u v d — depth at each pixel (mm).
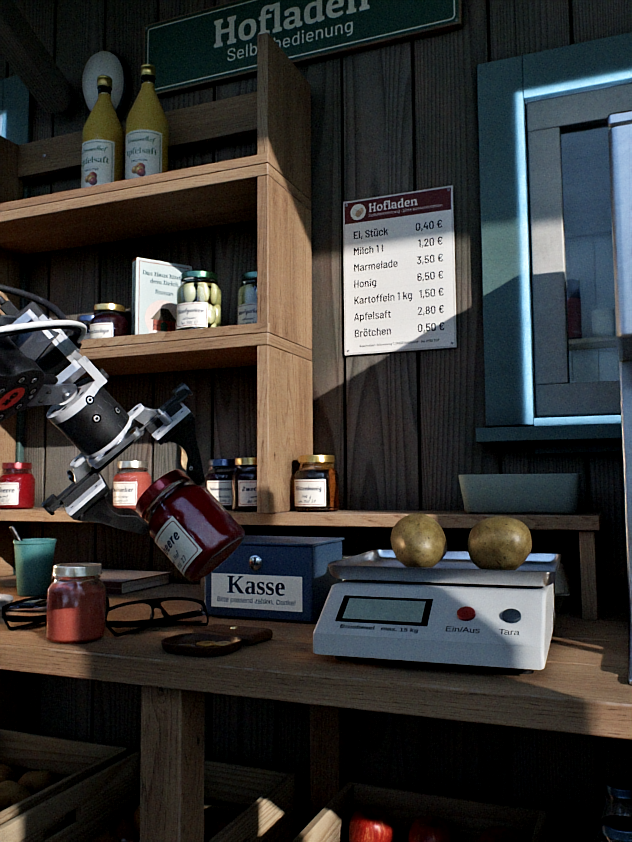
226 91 1636
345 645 842
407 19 1470
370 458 1450
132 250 1698
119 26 1761
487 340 1366
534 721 722
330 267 1512
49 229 1614
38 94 1721
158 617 1164
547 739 1293
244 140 1610
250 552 1143
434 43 1466
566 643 957
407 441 1425
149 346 1402
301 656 894
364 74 1515
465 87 1435
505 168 1377
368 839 1197
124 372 1620
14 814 1215
